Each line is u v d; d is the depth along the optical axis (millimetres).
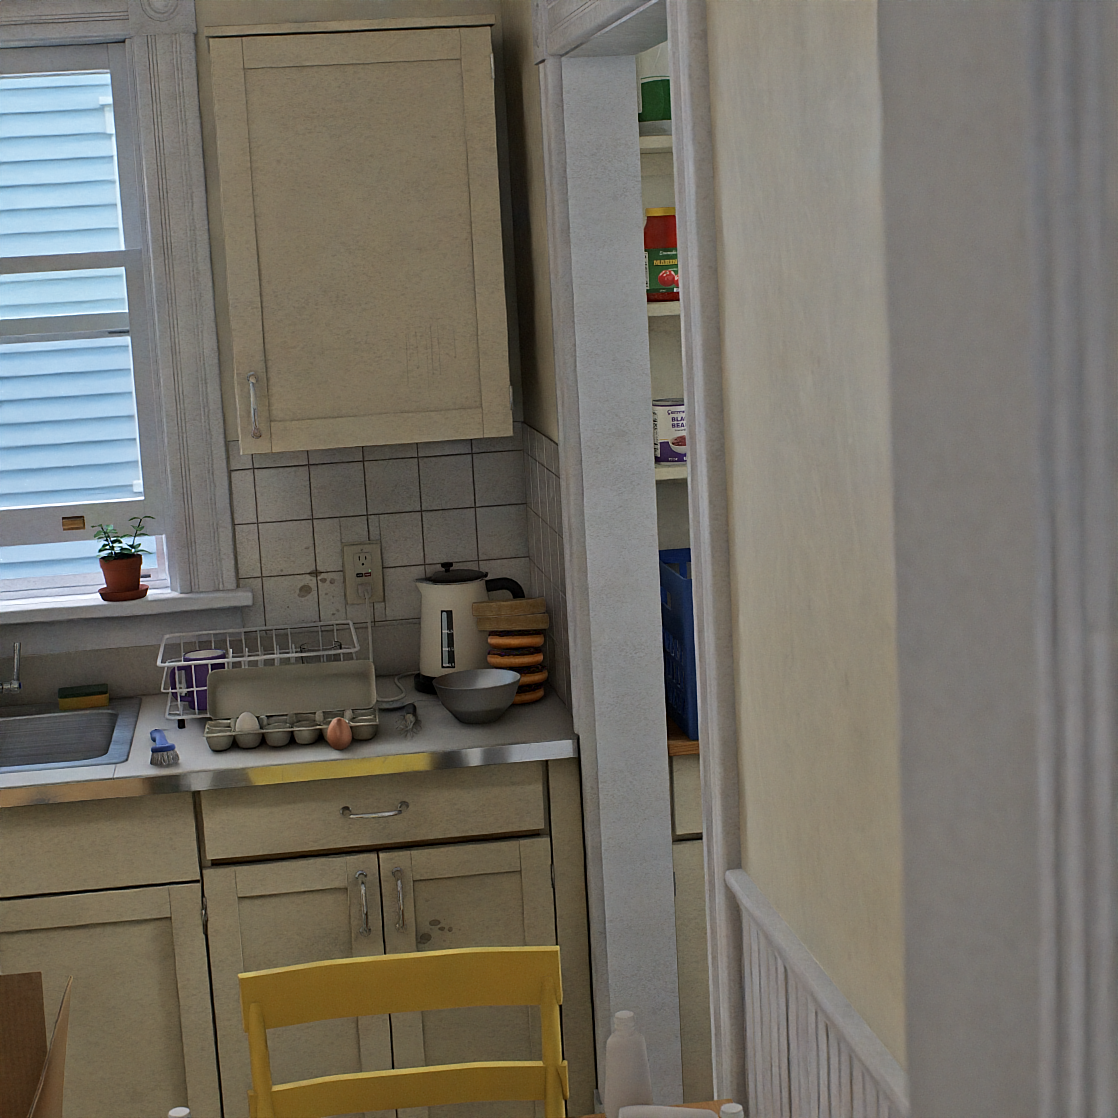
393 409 3754
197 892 3535
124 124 3993
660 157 3702
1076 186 734
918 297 835
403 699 3906
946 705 848
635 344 3382
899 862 1786
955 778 847
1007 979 822
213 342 3977
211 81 3923
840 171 1804
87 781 3435
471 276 3738
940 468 833
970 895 844
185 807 3510
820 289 1897
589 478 3404
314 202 3677
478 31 3667
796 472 2034
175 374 3977
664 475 3533
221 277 3981
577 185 3329
